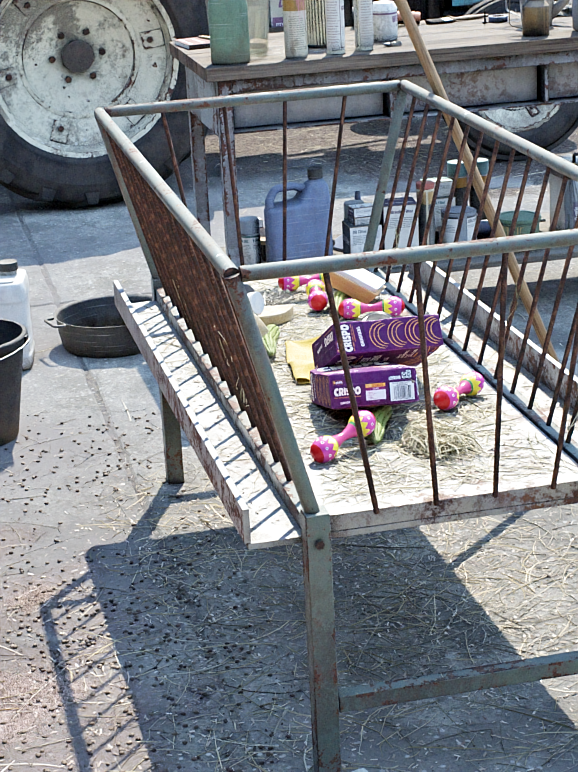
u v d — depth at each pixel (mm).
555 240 2793
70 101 7245
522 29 5312
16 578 3916
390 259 2740
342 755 3143
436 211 5738
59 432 4785
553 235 2794
